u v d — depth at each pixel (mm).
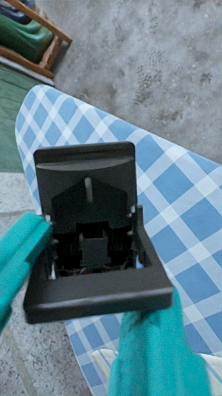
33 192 366
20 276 53
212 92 941
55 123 318
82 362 318
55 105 315
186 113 1015
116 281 67
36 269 73
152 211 229
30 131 359
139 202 239
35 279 69
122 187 88
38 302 62
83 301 61
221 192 187
